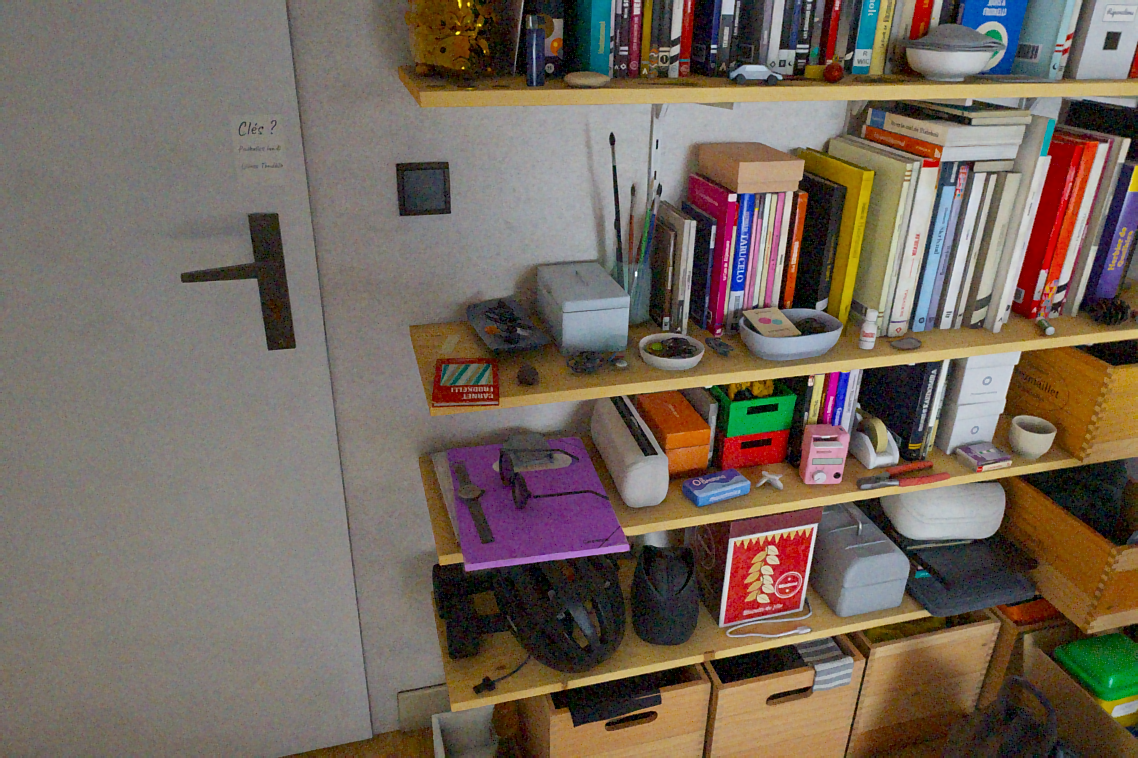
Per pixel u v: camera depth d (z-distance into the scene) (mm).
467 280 1364
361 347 1363
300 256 1256
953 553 1599
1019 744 1332
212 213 1196
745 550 1453
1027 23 1230
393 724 1730
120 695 1496
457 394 1120
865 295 1363
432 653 1678
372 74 1194
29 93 1074
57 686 1453
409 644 1652
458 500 1302
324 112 1198
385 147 1241
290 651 1557
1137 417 1482
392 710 1713
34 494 1298
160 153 1145
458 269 1352
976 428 1503
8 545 1322
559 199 1348
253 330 1283
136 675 1488
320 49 1162
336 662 1597
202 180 1174
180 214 1185
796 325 1316
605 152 1336
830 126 1425
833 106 1411
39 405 1243
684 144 1367
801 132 1415
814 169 1362
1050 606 1675
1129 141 1327
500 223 1338
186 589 1442
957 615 1695
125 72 1094
